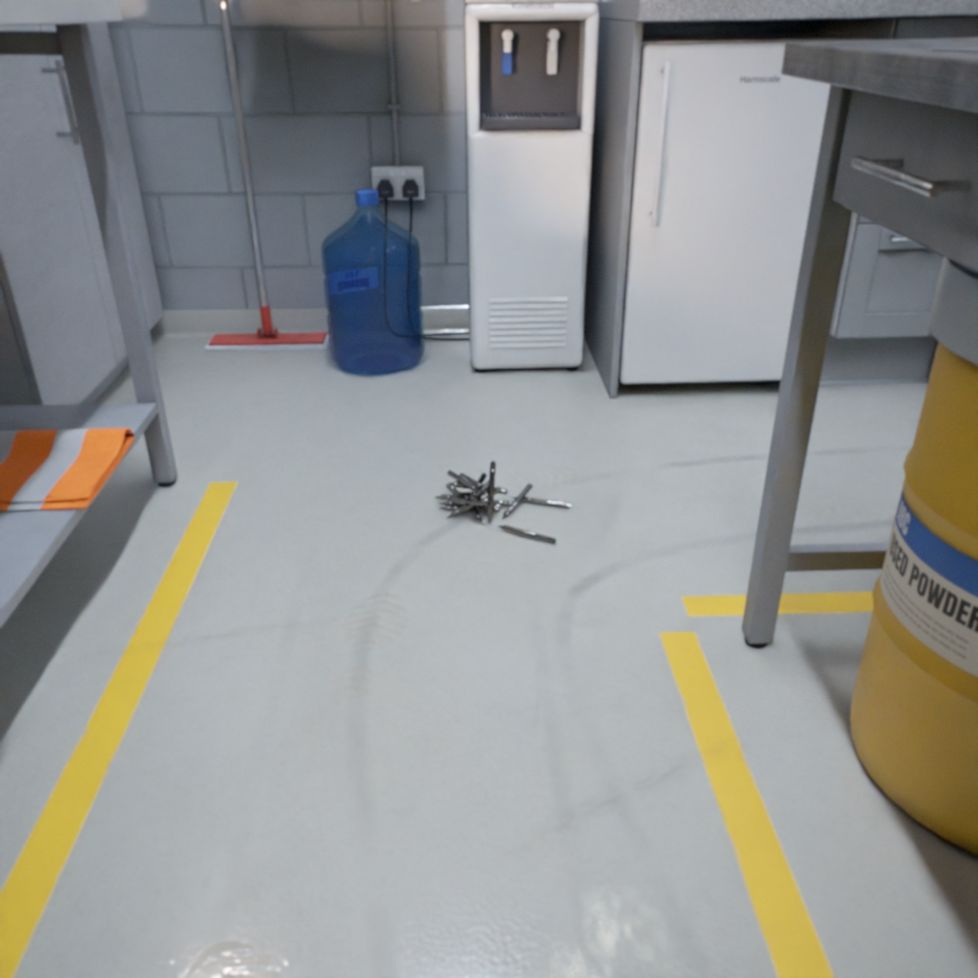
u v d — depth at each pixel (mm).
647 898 1021
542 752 1219
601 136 2360
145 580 1593
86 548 1689
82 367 2133
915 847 1084
